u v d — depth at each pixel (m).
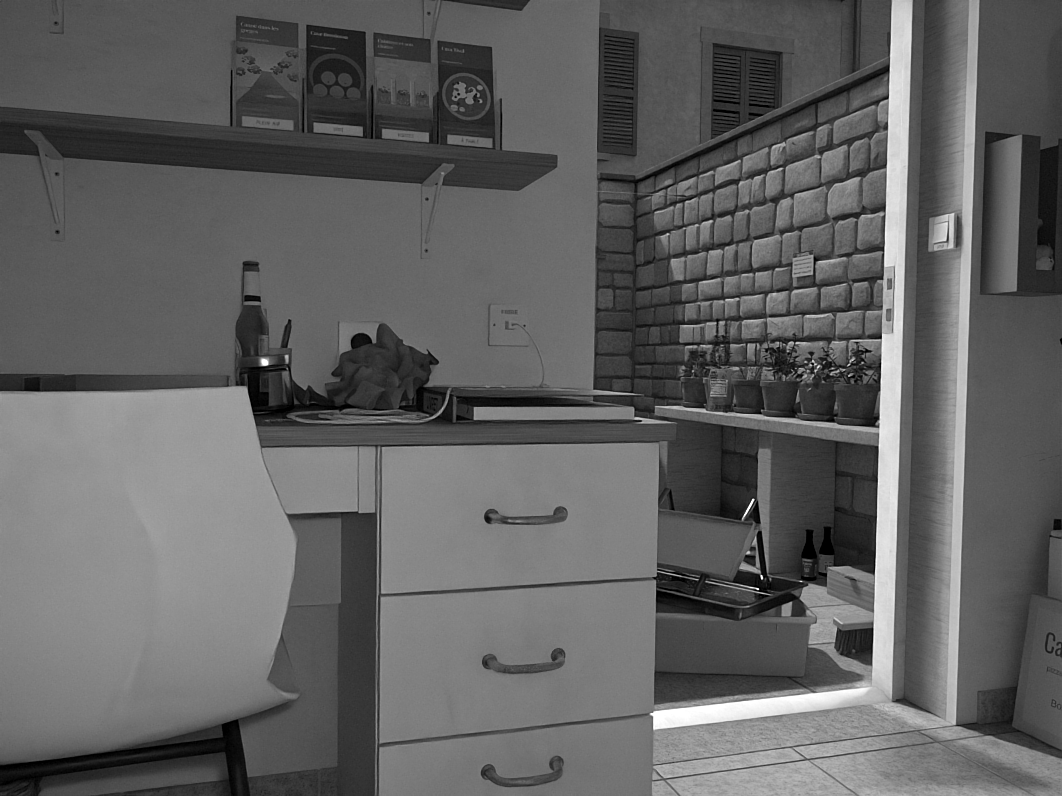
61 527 0.757
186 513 0.801
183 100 1.546
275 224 1.600
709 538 2.493
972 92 2.050
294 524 1.558
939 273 2.146
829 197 3.714
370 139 1.421
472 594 1.180
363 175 1.601
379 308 1.660
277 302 1.606
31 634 0.762
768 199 4.151
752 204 4.306
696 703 2.207
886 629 2.256
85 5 1.496
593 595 1.231
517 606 1.199
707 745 1.963
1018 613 2.136
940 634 2.140
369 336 1.628
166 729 0.851
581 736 1.234
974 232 2.054
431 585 1.163
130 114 1.523
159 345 1.551
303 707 1.648
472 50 1.594
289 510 1.126
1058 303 2.135
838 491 3.650
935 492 2.157
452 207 1.693
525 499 1.196
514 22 1.714
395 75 1.544
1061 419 2.152
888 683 2.248
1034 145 1.963
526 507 1.197
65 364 1.508
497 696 1.196
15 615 0.756
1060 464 2.156
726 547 2.440
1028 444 2.125
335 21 1.616
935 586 2.156
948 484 2.117
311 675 1.650
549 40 1.736
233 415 0.811
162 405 0.773
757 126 4.215
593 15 1.761
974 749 1.963
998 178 2.013
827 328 3.729
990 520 2.100
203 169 1.560
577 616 1.225
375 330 1.649
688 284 4.906
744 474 4.343
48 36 1.481
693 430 4.483
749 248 4.306
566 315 1.769
